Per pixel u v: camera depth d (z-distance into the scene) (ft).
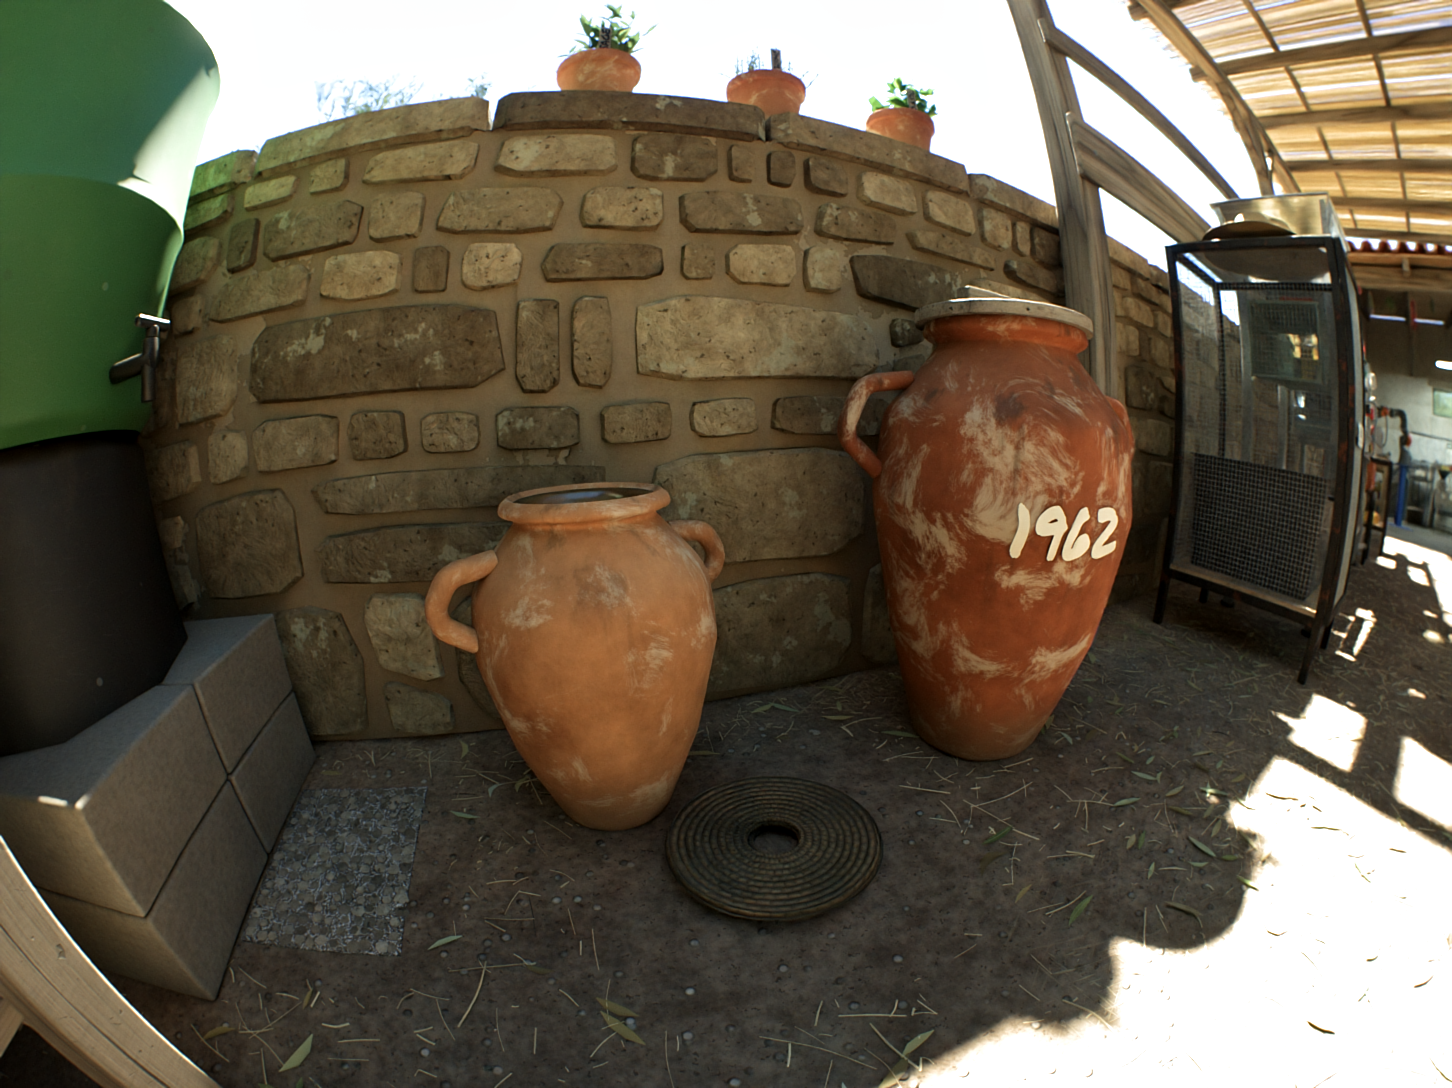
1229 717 2.315
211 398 1.741
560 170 2.139
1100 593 1.960
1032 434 1.766
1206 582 3.338
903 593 2.339
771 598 3.077
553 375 2.407
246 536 1.981
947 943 1.405
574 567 1.653
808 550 3.067
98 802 0.570
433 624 1.624
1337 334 1.780
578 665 1.611
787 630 3.151
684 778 2.430
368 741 2.485
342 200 1.814
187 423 1.705
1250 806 1.557
